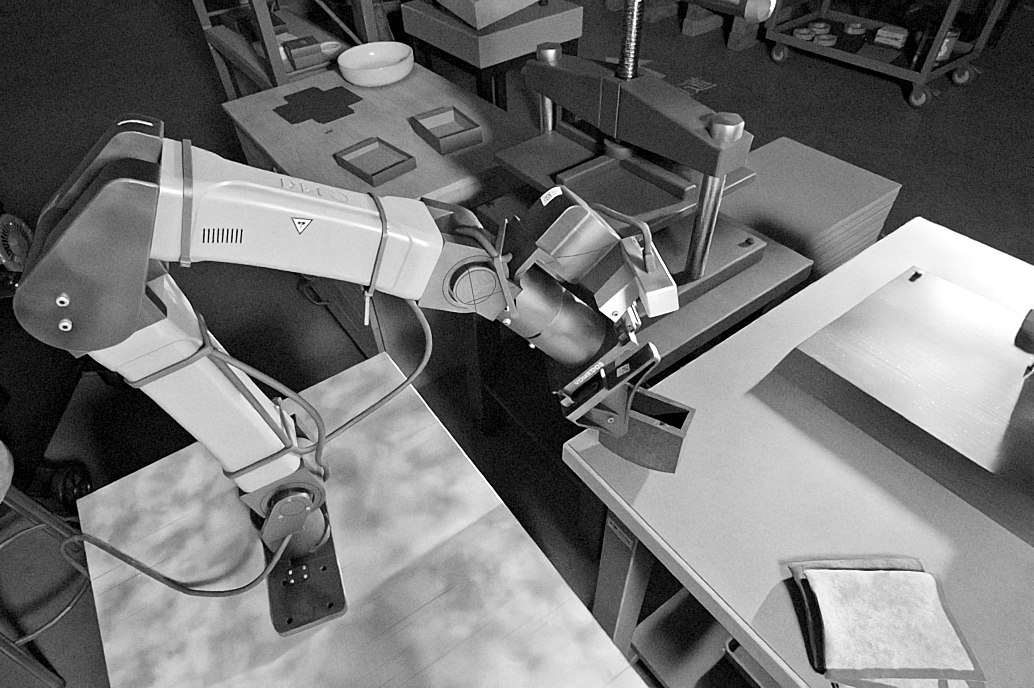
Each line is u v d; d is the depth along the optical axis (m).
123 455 1.729
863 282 0.827
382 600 0.603
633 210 0.966
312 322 2.080
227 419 0.478
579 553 1.444
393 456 0.724
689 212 0.975
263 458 0.515
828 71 3.267
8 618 1.415
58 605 1.429
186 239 0.360
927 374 0.688
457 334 1.801
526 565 0.620
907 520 0.584
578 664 0.551
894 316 0.755
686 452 0.653
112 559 0.651
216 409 0.468
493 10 1.919
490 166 1.509
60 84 3.841
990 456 0.609
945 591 0.536
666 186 0.991
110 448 1.750
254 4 1.898
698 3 3.639
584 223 0.478
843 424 0.666
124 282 0.353
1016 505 0.577
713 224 0.963
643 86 0.941
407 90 1.872
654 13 3.913
